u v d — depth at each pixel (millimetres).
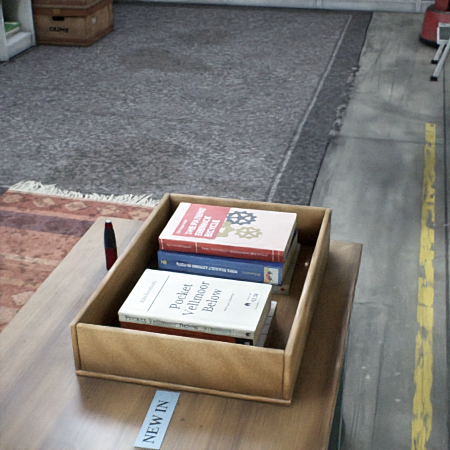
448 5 5460
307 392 973
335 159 3601
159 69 4911
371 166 3525
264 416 934
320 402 956
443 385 2159
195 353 943
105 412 942
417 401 2099
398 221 3041
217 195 3255
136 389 980
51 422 927
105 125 4014
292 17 6182
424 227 2993
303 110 4200
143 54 5230
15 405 955
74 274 1230
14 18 5388
